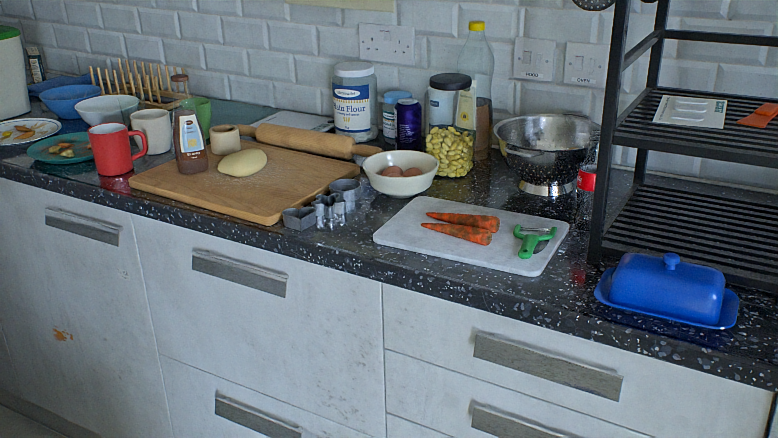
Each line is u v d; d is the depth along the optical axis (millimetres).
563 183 1422
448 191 1470
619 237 1211
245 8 1896
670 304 1034
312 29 1819
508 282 1149
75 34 2262
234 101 2041
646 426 1099
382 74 1767
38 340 1935
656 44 1286
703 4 1363
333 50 1810
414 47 1693
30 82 2280
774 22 1323
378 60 1746
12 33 1904
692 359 997
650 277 1040
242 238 1356
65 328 1843
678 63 1425
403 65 1731
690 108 1196
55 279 1776
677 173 1508
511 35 1568
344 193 1426
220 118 1916
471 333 1197
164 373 1700
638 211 1300
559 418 1175
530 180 1423
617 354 1075
